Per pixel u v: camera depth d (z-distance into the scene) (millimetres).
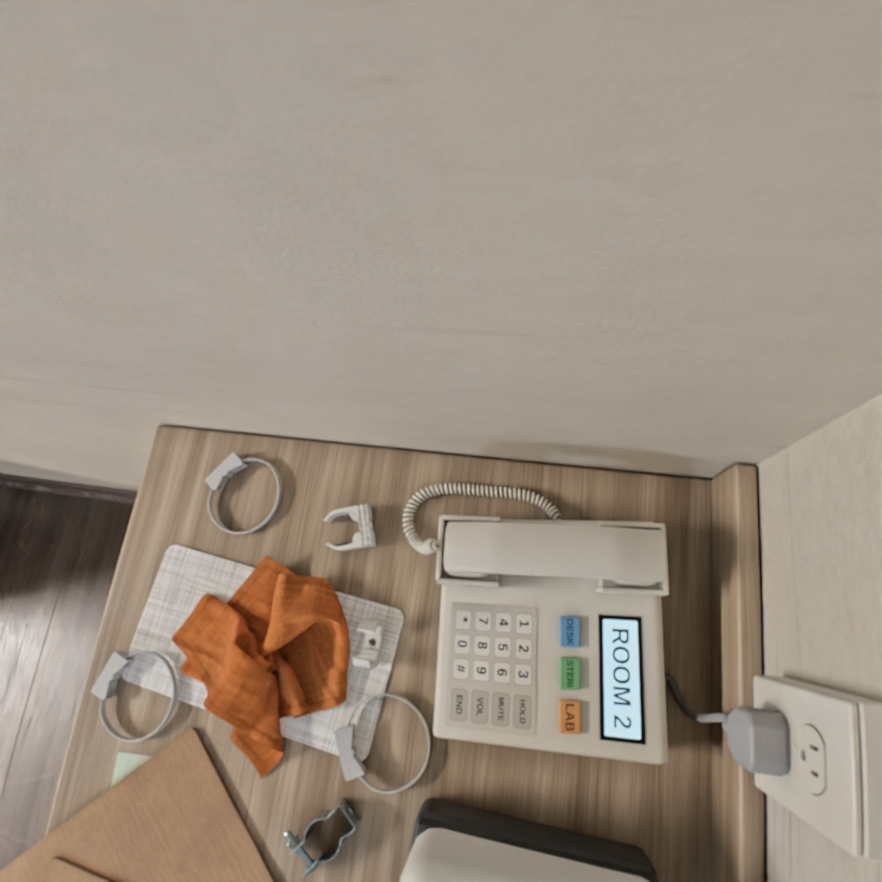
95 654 520
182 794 468
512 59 144
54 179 215
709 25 128
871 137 151
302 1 136
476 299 264
